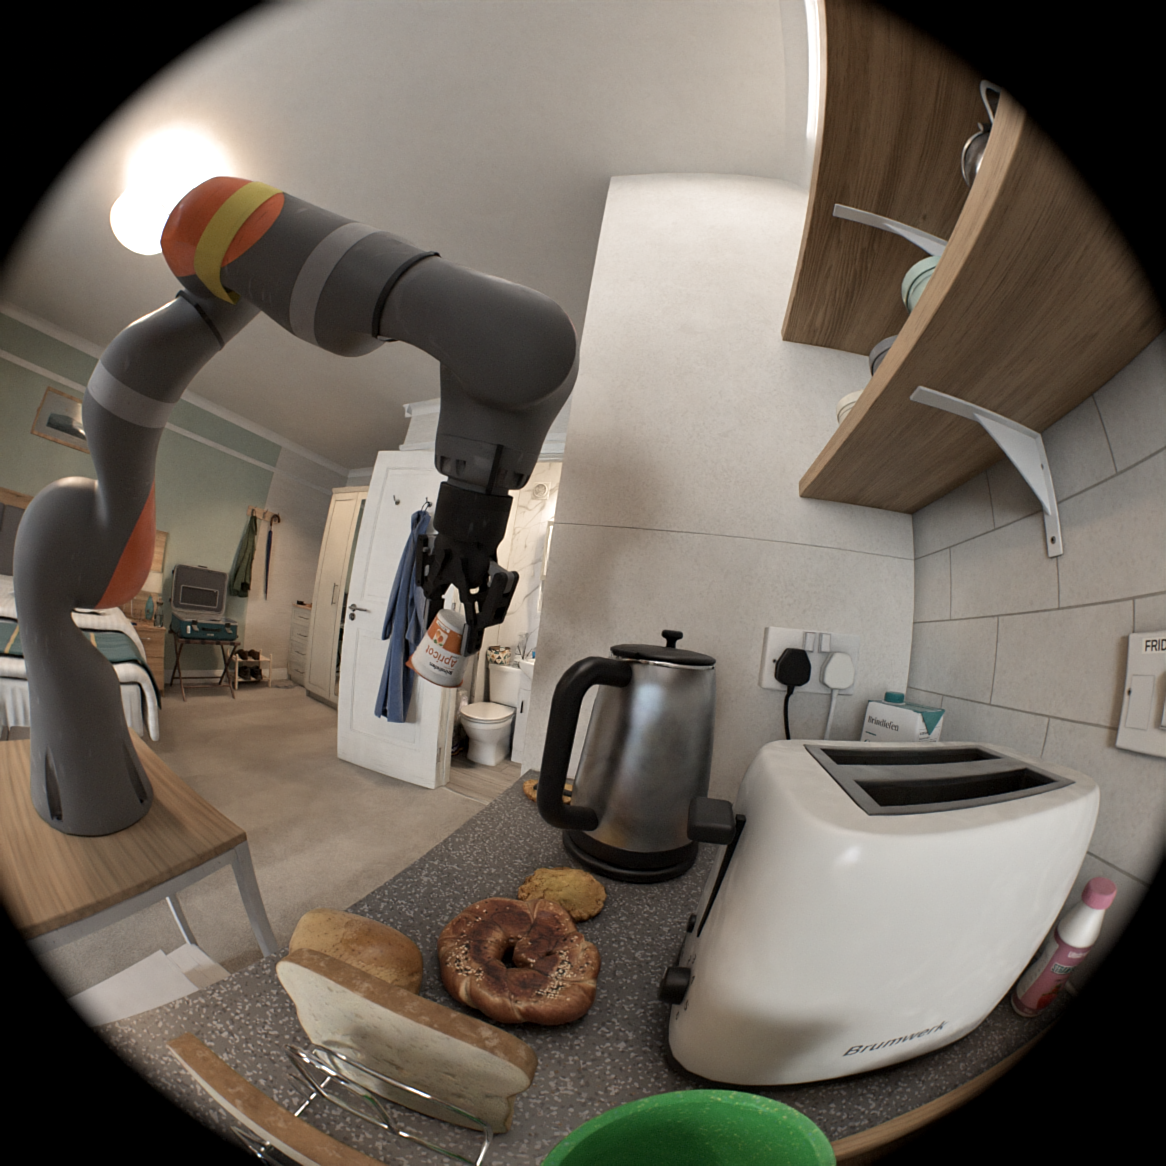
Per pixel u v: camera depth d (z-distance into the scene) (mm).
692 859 311
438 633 378
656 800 299
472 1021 62
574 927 186
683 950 166
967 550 297
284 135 333
